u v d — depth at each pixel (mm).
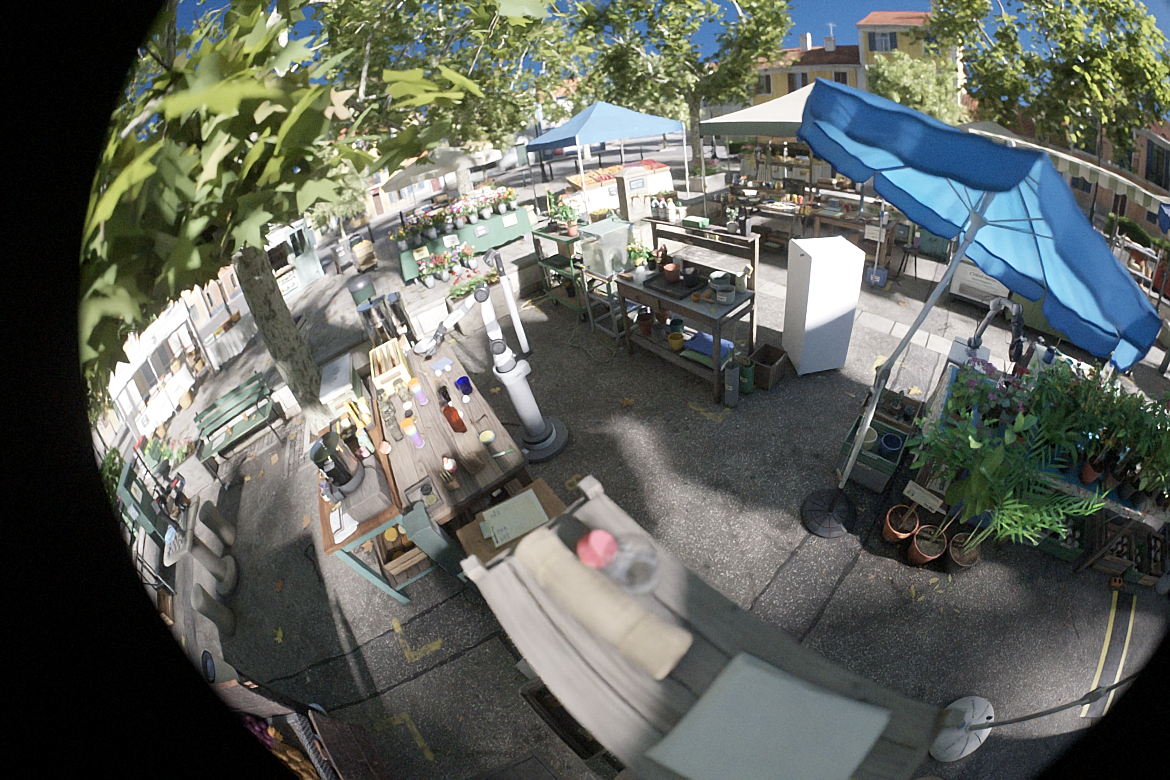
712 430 2752
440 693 923
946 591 1262
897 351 1328
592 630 421
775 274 5137
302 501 1869
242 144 396
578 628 456
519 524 1300
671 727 294
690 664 395
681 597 509
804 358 3031
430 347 2061
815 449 2451
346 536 1099
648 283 3174
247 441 2247
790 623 1394
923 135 612
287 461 2230
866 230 4491
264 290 2052
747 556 1811
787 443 2544
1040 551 1140
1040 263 1135
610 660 405
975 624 990
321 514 1171
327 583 1300
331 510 1215
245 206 449
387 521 1273
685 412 2955
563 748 790
